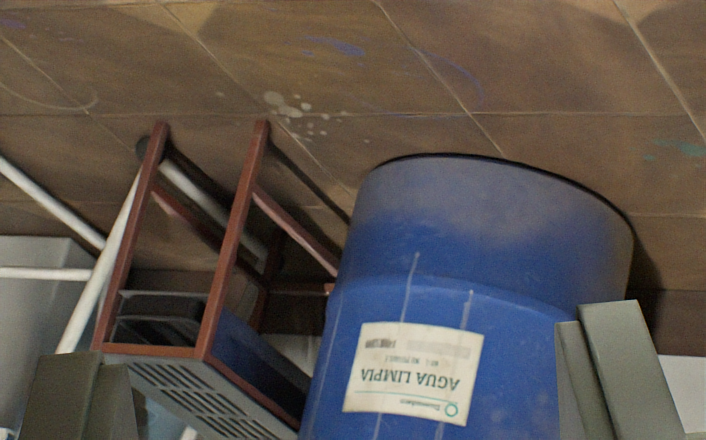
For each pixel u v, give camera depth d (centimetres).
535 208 272.8
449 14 241.8
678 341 300.8
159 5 256.6
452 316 266.6
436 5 240.5
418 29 247.0
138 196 284.7
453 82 258.0
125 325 279.4
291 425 288.8
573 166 272.8
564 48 243.2
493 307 267.1
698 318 301.0
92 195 322.0
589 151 267.5
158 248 337.5
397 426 262.3
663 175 269.2
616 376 16.6
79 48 273.3
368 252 277.4
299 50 259.3
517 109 260.9
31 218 337.8
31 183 317.8
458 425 261.4
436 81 258.7
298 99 272.7
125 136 297.3
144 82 278.7
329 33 253.2
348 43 254.5
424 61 254.9
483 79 255.3
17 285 341.7
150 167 285.9
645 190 274.7
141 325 282.0
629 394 16.3
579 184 277.6
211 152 295.7
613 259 279.4
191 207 317.3
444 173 275.4
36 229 342.2
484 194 272.8
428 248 271.4
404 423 262.2
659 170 268.1
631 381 16.5
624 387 16.4
